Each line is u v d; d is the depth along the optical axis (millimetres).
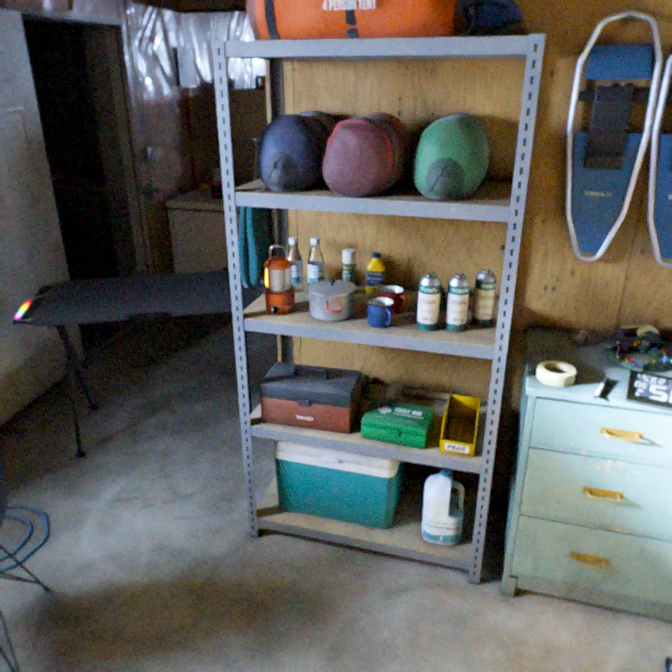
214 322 4578
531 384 1844
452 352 1897
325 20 1662
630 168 1936
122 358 3998
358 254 2348
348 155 1774
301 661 1930
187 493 2706
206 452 3000
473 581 2219
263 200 1881
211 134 5349
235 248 1970
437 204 1735
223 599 2159
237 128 5484
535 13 1880
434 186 1742
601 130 1913
